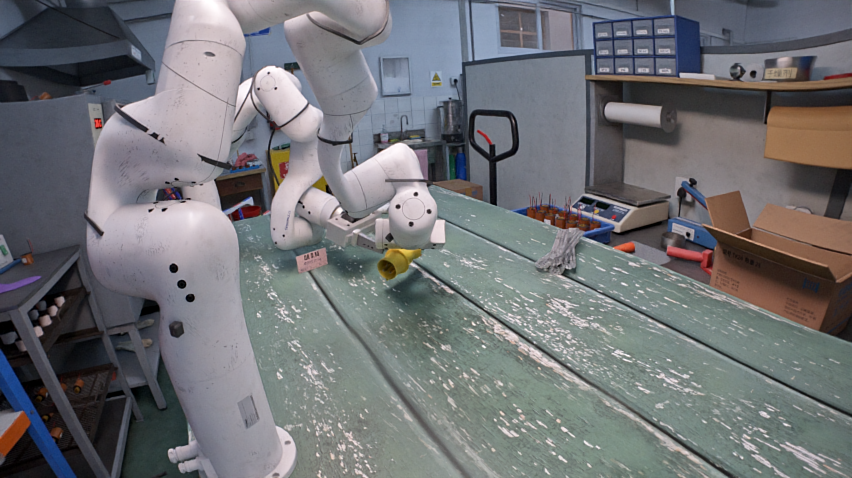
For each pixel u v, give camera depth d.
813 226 0.858
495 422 0.521
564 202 2.280
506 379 0.602
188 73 0.334
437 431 0.514
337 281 0.963
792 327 0.615
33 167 1.308
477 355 0.665
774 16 6.521
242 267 1.079
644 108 1.484
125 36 2.059
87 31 2.037
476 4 4.602
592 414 0.513
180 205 0.344
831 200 1.027
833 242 0.800
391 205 0.662
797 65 0.927
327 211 0.973
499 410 0.542
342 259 1.089
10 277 1.145
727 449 0.407
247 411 0.405
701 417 0.467
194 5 0.338
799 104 1.053
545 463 0.447
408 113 4.687
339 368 0.652
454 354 0.672
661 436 0.453
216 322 0.364
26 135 1.268
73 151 1.364
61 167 1.358
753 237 0.984
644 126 1.682
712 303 0.737
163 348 0.361
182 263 0.325
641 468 0.413
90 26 1.953
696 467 0.395
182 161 0.341
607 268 0.934
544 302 0.810
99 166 0.354
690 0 6.108
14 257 1.350
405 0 4.261
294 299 0.888
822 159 0.910
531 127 2.387
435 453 0.479
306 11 0.402
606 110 1.654
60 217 1.406
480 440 0.493
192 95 0.336
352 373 0.639
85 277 1.491
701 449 0.418
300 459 0.474
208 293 0.350
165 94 0.332
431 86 4.699
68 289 1.493
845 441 0.392
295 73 4.056
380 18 0.472
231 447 0.401
